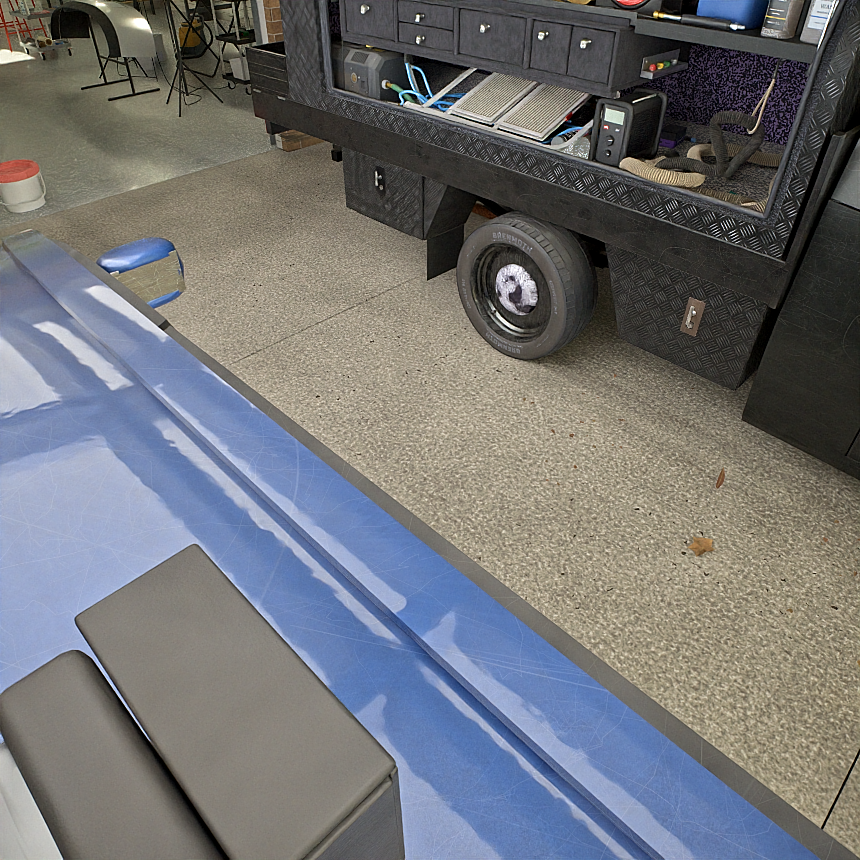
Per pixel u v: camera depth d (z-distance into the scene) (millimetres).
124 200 4472
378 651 298
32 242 681
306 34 2934
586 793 248
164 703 163
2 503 356
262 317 3276
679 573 2085
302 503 360
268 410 462
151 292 1490
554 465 2466
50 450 395
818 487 2376
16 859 137
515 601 338
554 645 321
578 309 2649
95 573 321
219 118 5988
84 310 530
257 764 152
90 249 3884
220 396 435
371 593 316
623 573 2086
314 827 142
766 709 1738
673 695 1772
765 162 2303
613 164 2317
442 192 2817
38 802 145
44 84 7169
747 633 1917
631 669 1833
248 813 144
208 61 7927
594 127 2285
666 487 2378
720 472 2437
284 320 3253
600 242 2888
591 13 2071
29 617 298
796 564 2109
